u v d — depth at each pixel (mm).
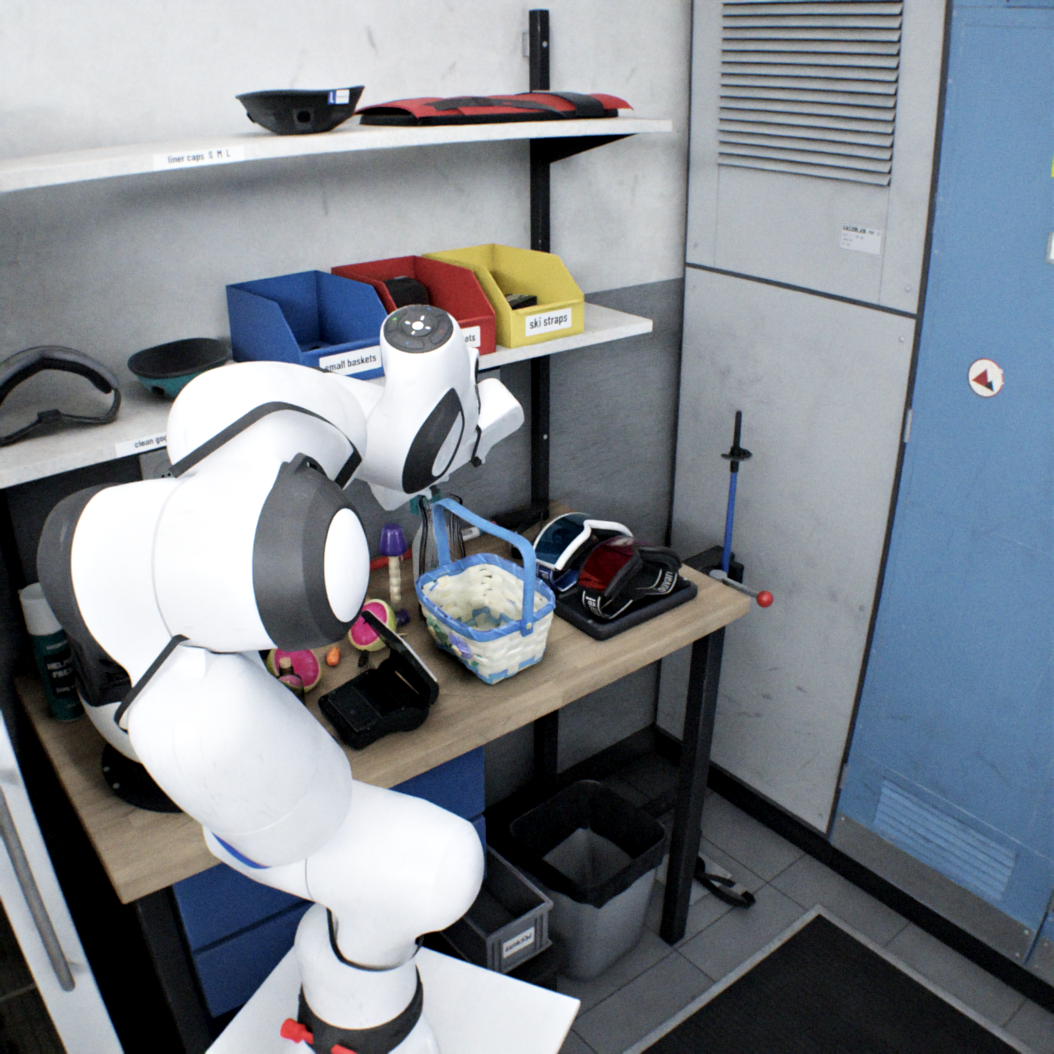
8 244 1231
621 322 1602
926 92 1458
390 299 1355
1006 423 1490
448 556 1475
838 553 1874
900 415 1678
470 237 1689
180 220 1370
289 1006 1022
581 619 1521
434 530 1448
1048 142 1303
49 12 1157
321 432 675
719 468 2078
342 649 1491
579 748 2363
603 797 1978
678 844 1850
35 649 1264
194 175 1359
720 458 2068
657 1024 1777
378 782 1229
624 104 1491
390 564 1518
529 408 1902
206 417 622
